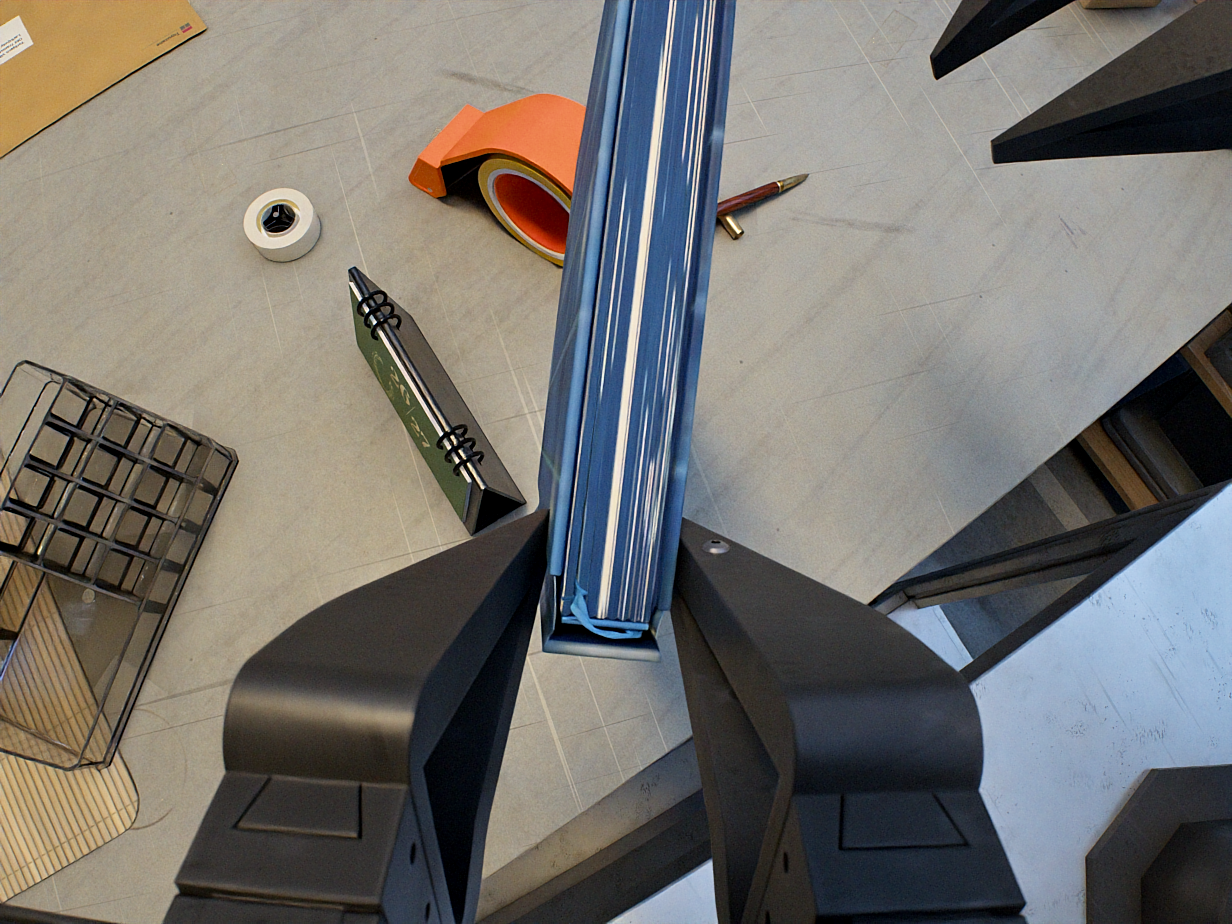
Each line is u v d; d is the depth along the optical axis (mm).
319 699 71
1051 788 489
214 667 469
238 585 484
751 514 508
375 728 70
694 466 515
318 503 500
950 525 510
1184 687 510
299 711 70
